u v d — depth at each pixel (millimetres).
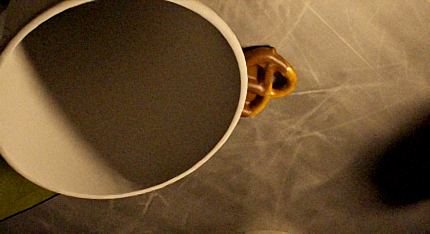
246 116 343
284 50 330
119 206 374
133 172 214
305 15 319
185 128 218
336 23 328
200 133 212
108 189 208
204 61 217
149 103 233
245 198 401
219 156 369
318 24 325
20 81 214
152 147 220
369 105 376
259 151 376
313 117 369
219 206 399
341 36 334
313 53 337
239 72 188
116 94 240
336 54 342
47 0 167
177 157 214
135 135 225
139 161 217
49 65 238
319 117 371
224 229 416
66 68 244
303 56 337
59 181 201
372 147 402
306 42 331
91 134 224
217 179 382
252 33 318
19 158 191
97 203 368
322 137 383
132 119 230
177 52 235
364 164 412
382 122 389
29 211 357
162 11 249
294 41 328
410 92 378
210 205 396
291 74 332
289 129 370
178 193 381
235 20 310
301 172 399
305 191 413
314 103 362
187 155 212
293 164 392
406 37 348
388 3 328
